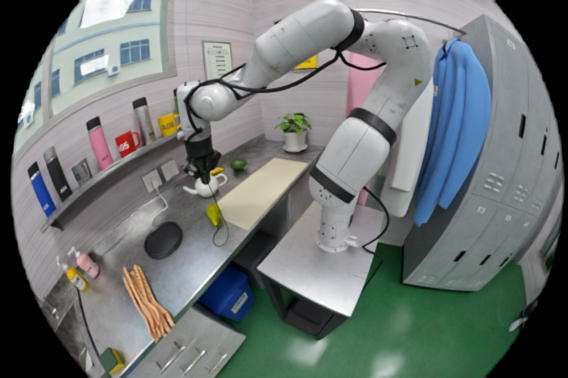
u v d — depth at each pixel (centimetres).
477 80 21.8
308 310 77.8
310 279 41.8
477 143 30.1
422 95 36.6
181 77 63.7
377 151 22.3
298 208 103.1
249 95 32.0
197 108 27.7
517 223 27.1
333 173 27.9
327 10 14.4
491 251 44.2
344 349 68.1
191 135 32.9
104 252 40.6
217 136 97.9
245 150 122.9
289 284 40.9
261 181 83.8
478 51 20.4
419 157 47.0
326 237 47.9
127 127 47.7
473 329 34.3
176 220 61.5
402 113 23.5
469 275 59.3
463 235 55.4
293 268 45.2
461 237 56.5
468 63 22.1
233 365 60.4
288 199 87.3
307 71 97.4
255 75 31.2
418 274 83.5
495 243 41.4
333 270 43.4
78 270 24.5
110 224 45.8
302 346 73.9
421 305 78.7
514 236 29.3
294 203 95.2
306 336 80.0
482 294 54.2
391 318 78.9
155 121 59.8
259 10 80.6
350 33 17.8
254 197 72.8
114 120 41.0
